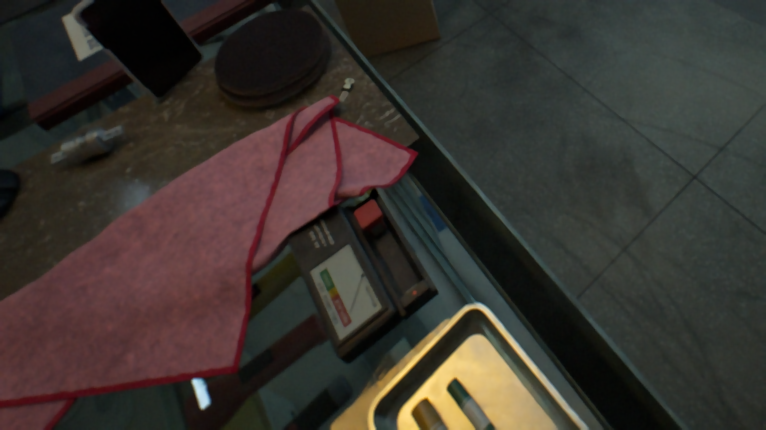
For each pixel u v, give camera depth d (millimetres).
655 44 1780
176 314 420
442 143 1590
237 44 605
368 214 440
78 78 605
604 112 1609
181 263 444
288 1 715
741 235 1309
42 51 645
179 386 831
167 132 561
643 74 1696
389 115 547
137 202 504
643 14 1886
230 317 420
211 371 394
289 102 573
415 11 1788
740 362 1124
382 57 1869
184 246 453
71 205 509
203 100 588
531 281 428
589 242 1336
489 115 1645
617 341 1175
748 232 1313
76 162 530
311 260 421
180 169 526
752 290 1220
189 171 510
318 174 496
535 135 1576
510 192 1455
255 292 644
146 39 561
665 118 1571
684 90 1635
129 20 540
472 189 491
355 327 383
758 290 1218
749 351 1136
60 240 484
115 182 523
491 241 454
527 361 361
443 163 513
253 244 447
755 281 1232
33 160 553
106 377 397
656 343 1165
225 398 570
